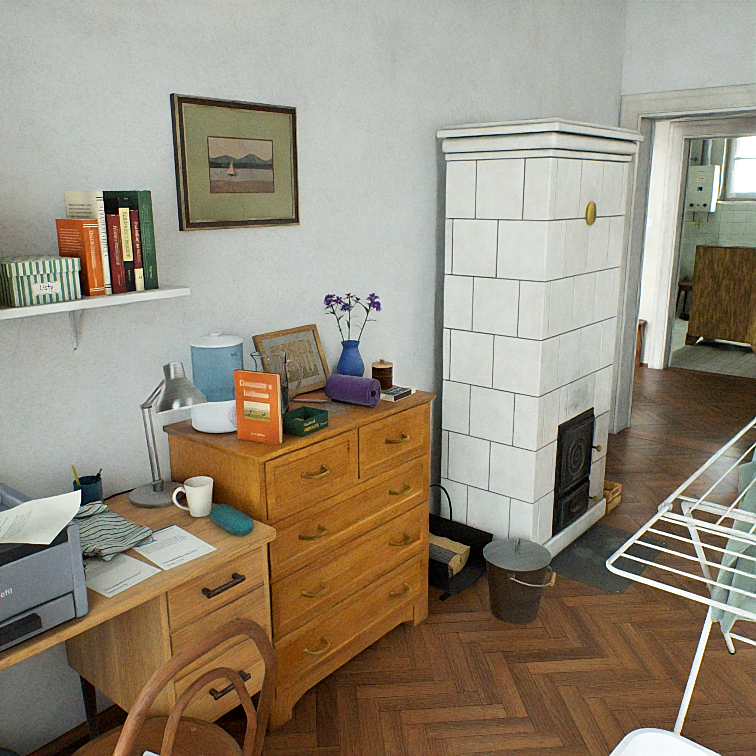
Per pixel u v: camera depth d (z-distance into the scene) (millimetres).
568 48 3976
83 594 1546
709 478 4252
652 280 6753
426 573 2824
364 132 2833
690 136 6286
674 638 2735
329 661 2429
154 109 2130
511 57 3553
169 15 2120
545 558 2804
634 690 2452
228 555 1842
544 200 2804
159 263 2223
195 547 1870
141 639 1835
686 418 5373
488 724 2300
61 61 1904
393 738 2244
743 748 2195
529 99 3744
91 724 2195
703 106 4279
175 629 1786
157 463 2172
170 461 2337
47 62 1877
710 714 2338
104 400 2152
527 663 2596
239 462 2100
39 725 2154
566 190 2894
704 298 7699
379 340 3106
